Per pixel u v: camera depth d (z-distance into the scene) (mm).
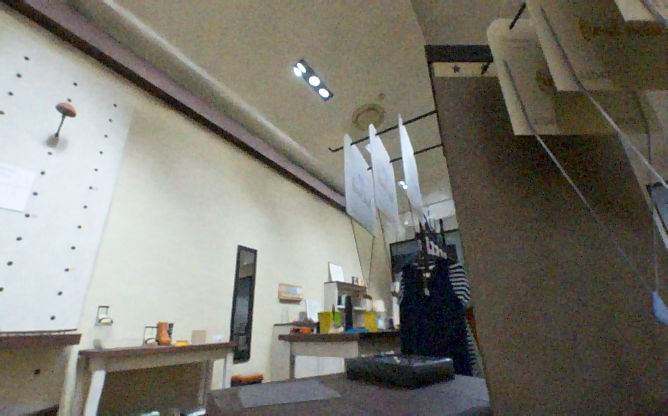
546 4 177
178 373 2652
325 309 4782
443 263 1646
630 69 160
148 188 2755
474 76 264
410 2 2389
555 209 220
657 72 160
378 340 1882
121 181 2566
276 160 4284
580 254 209
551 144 241
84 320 2161
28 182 1996
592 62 161
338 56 2711
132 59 2726
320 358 3811
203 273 3067
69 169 2206
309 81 3033
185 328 2789
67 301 2046
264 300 3724
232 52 2640
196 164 3262
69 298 2058
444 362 514
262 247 3882
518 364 183
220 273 3245
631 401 177
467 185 226
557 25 171
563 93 201
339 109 3368
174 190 2975
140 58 2795
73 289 2087
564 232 214
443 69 266
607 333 191
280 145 4440
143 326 2486
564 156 237
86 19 2454
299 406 364
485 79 263
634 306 197
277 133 4167
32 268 1930
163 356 2183
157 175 2855
